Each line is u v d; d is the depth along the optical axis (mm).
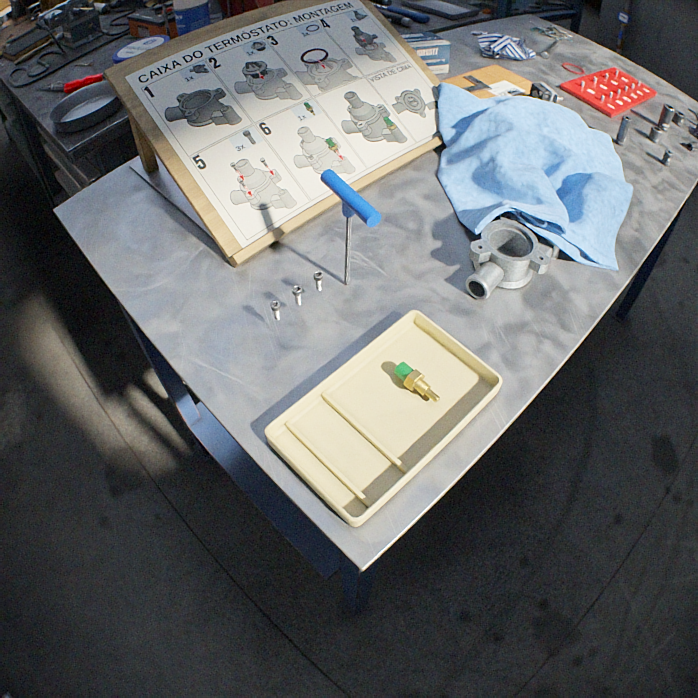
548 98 799
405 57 737
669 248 1858
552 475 1354
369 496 456
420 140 724
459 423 472
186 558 1241
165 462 1387
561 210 591
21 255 1869
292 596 1194
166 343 551
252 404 510
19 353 1593
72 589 1168
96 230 658
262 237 605
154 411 1474
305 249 622
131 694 1019
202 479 1362
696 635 1035
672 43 1710
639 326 1631
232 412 505
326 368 532
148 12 952
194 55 601
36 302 1719
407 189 684
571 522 1276
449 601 1180
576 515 1286
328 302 577
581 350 1577
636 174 735
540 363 533
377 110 702
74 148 727
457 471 470
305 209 642
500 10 2287
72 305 1703
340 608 1177
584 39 1118
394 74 723
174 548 1254
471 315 567
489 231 586
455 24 1181
